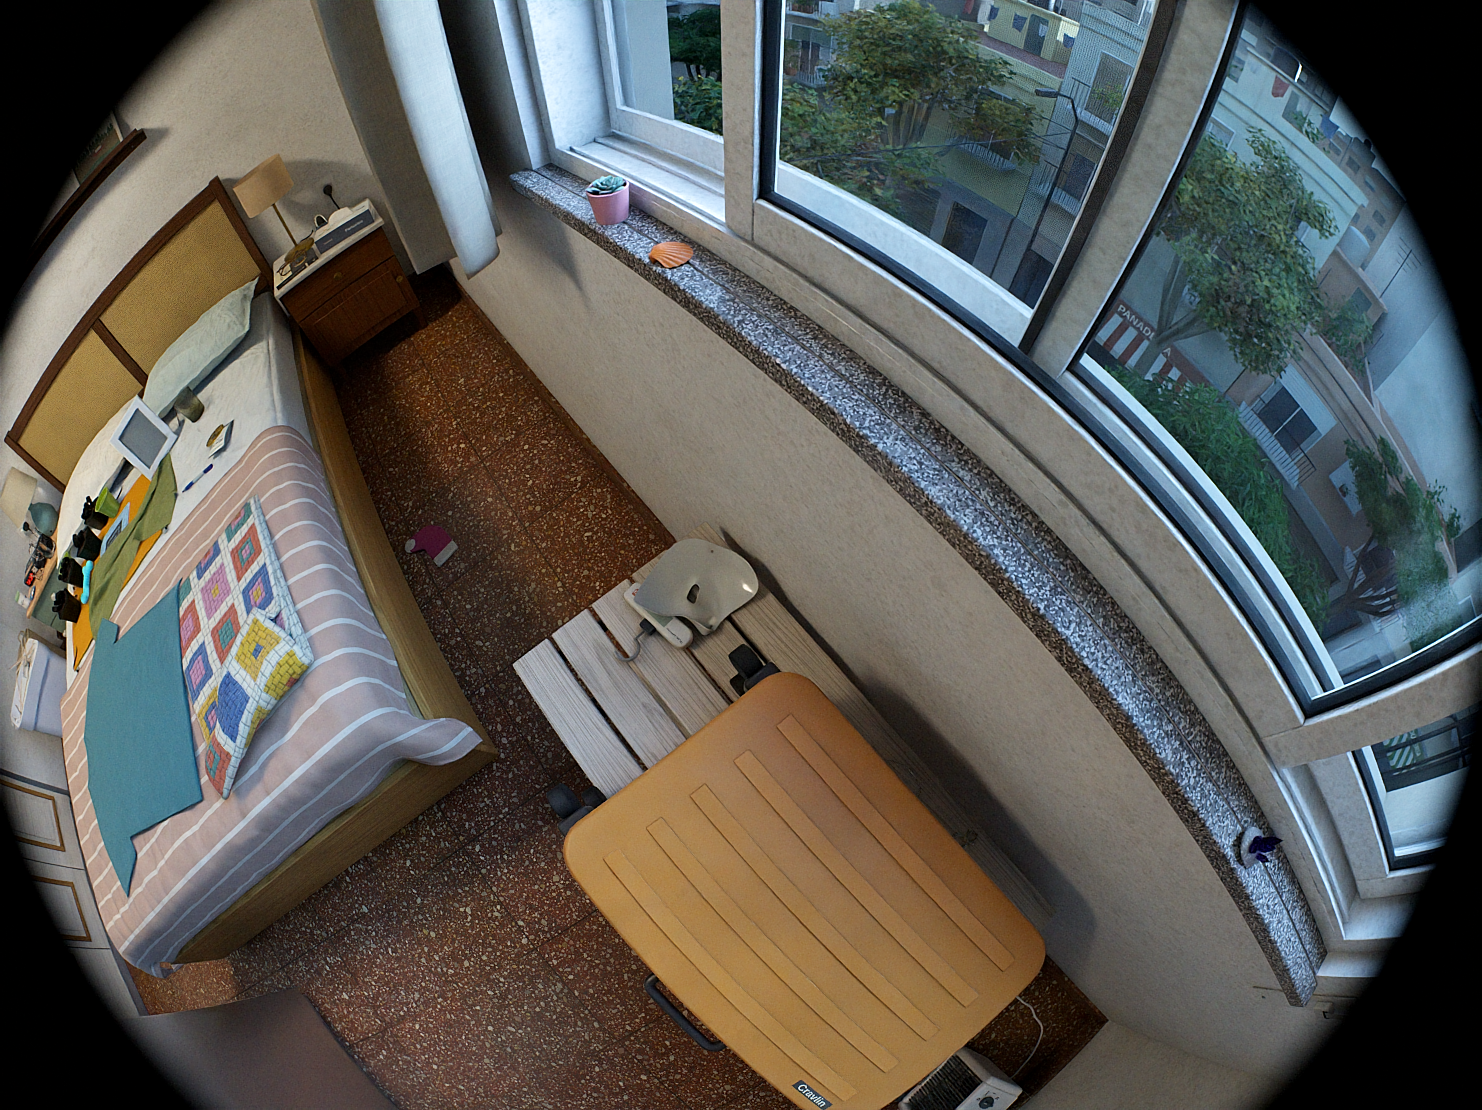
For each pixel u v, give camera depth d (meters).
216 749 0.578
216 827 0.580
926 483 0.370
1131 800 0.380
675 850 0.517
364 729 0.708
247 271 1.221
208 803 0.600
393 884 1.030
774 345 0.425
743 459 0.683
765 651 0.823
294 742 0.667
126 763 0.590
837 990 0.449
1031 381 0.309
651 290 0.579
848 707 0.786
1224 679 0.268
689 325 0.564
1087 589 0.335
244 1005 0.580
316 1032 0.726
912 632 0.587
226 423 1.008
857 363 0.416
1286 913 0.203
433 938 0.980
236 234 1.074
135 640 0.714
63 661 0.865
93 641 0.739
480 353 1.726
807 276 0.431
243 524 0.809
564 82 0.480
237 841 0.590
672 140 0.517
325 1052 0.686
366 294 1.478
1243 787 0.262
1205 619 0.266
